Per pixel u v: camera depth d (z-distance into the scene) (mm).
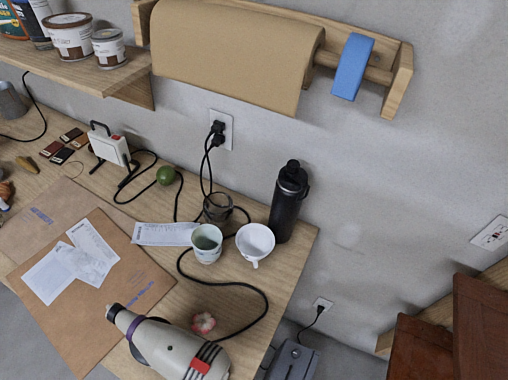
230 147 763
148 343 383
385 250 765
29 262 622
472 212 555
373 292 932
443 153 507
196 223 768
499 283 567
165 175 833
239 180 846
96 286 612
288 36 372
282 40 375
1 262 619
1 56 598
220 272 695
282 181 607
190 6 414
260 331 602
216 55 424
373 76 377
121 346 536
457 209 570
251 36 388
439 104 453
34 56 605
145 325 408
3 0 601
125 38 668
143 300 614
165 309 611
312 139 635
